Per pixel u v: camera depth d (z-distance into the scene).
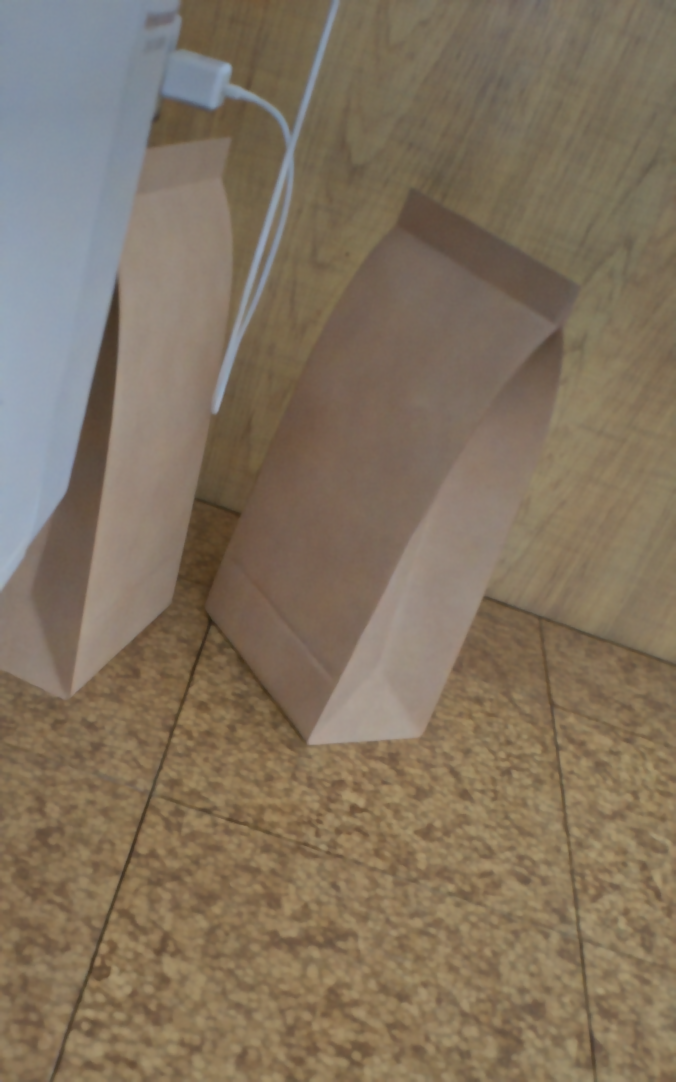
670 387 0.926
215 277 0.732
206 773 0.778
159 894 0.680
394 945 0.696
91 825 0.711
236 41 0.839
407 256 0.735
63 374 0.526
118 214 0.516
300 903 0.704
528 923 0.742
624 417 0.951
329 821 0.772
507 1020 0.671
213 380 0.794
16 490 0.512
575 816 0.849
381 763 0.837
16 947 0.623
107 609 0.790
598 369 0.931
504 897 0.757
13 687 0.797
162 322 0.677
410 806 0.807
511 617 1.073
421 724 0.867
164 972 0.636
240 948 0.663
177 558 0.888
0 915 0.638
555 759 0.902
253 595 0.873
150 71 0.474
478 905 0.744
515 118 0.830
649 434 0.955
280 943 0.674
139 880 0.685
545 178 0.851
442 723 0.899
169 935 0.658
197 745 0.799
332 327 0.780
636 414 0.947
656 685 1.045
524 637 1.048
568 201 0.857
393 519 0.733
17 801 0.711
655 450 0.962
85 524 0.725
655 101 0.802
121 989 0.619
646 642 1.075
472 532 0.758
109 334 0.668
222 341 0.783
